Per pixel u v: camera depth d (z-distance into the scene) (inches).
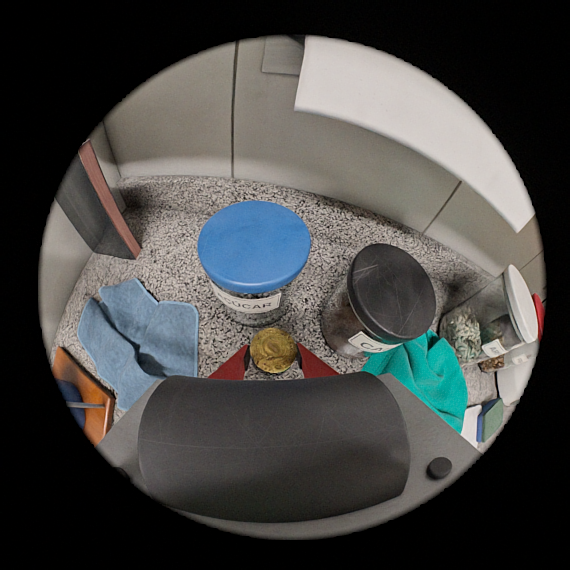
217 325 8.98
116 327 7.71
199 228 11.53
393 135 3.17
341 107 2.94
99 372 5.95
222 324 9.05
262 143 8.06
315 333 9.47
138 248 9.92
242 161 9.17
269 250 6.10
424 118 2.44
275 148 8.25
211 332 8.78
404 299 5.96
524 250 6.94
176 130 7.19
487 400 7.99
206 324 8.92
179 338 8.17
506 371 7.75
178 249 10.62
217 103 5.96
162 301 8.68
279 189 9.95
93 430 4.16
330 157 8.16
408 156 6.74
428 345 9.25
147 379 6.13
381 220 9.99
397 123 2.85
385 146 6.76
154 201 11.36
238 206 6.88
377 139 6.59
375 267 6.38
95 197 5.11
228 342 8.70
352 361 9.01
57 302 6.36
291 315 9.74
